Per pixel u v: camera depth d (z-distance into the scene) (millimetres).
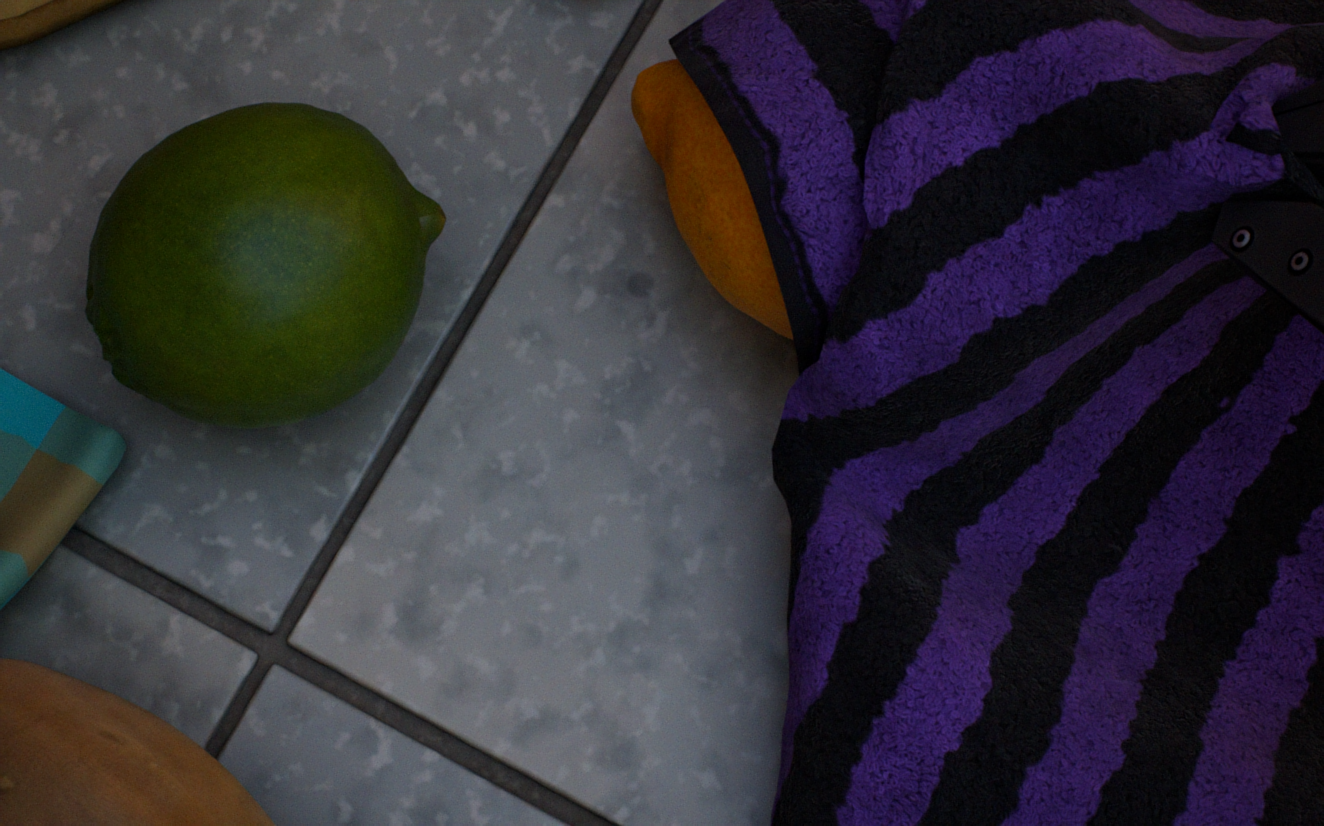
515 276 801
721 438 789
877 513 754
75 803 714
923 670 730
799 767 742
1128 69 704
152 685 778
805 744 741
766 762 770
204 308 742
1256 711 754
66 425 784
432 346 797
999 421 746
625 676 776
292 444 792
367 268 748
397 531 786
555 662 777
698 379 793
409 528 786
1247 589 765
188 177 747
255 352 745
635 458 789
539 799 772
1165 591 765
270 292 740
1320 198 696
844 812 736
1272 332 766
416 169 808
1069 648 749
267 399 754
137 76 816
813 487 745
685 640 778
